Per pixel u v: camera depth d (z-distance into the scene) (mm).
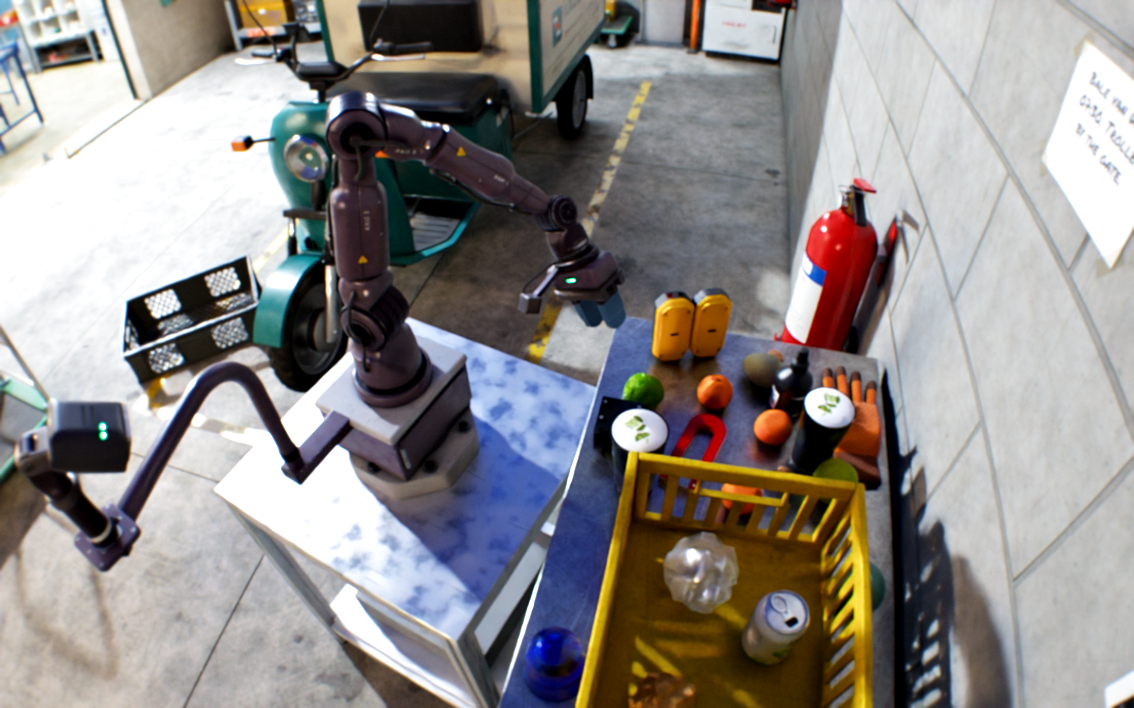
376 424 971
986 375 702
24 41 5817
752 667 751
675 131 3646
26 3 5582
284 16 5077
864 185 1076
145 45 4423
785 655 720
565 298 966
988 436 670
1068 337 520
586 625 816
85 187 3630
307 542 1022
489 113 2450
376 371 950
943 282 892
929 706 649
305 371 2129
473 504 1073
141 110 4532
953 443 771
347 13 2501
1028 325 608
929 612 728
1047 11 562
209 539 1852
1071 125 524
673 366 1137
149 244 3050
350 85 2459
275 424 841
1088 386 475
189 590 1726
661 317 1062
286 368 2015
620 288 2636
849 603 690
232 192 3364
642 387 1023
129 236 3126
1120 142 434
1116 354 435
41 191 3670
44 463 435
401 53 1881
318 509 1067
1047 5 560
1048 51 569
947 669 634
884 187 1297
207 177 3526
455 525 1045
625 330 1204
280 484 1103
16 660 1505
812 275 1261
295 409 1227
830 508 791
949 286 865
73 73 5829
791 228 2852
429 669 1444
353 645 1629
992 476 642
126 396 2287
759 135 3619
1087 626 401
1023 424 590
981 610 594
